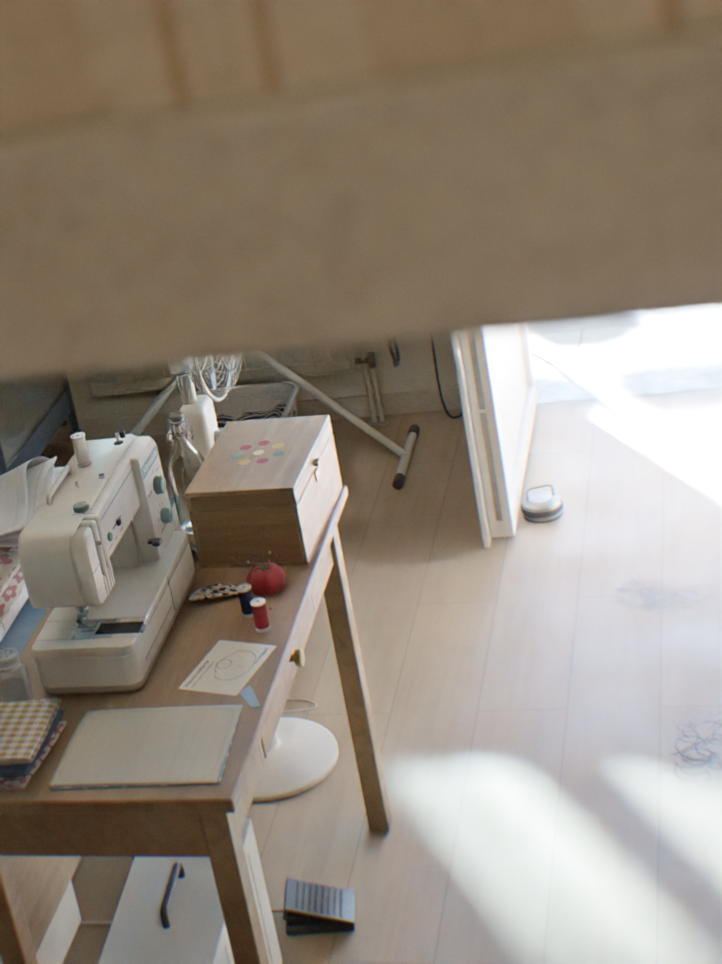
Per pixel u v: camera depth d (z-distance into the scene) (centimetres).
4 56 41.2
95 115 41.1
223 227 39.9
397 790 370.4
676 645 397.1
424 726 389.8
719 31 35.6
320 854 356.4
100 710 281.2
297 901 335.1
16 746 267.2
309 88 39.0
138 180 40.1
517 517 469.4
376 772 353.5
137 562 305.2
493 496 452.6
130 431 578.6
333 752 385.2
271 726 286.2
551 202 37.5
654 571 428.6
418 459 515.5
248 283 40.3
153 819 262.5
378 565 462.0
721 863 327.7
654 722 372.4
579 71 36.3
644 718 374.5
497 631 419.3
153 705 279.9
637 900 323.6
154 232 40.5
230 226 39.9
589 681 391.7
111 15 40.0
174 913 299.2
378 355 544.0
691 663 389.4
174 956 289.0
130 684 282.8
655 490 466.2
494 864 341.7
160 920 298.3
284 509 308.7
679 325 564.2
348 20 38.5
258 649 288.5
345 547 475.3
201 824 260.3
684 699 377.6
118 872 365.7
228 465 320.9
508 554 452.1
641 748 365.2
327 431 330.3
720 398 508.4
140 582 299.3
